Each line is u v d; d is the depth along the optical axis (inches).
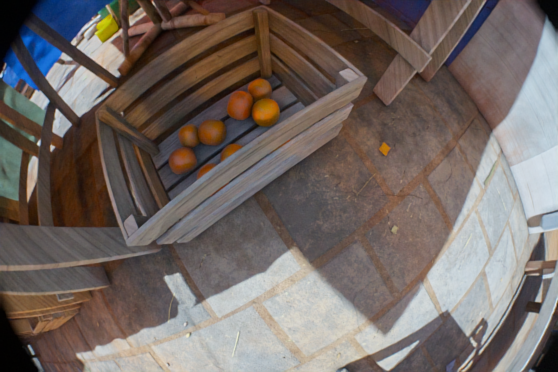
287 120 10.33
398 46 14.99
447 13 8.42
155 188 16.32
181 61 13.78
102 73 19.01
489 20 10.12
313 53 13.38
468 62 20.05
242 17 13.39
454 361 13.72
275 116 19.34
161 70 13.07
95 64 17.23
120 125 13.20
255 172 13.50
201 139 18.63
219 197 12.91
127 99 12.66
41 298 6.16
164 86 14.79
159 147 20.47
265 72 21.12
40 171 10.47
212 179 9.97
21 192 9.88
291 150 14.49
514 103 14.94
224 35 14.21
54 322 8.42
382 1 27.55
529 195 17.33
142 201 12.75
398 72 17.64
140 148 17.40
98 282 14.42
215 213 15.58
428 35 11.77
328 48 11.76
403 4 24.33
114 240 12.22
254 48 17.89
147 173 16.33
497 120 20.45
